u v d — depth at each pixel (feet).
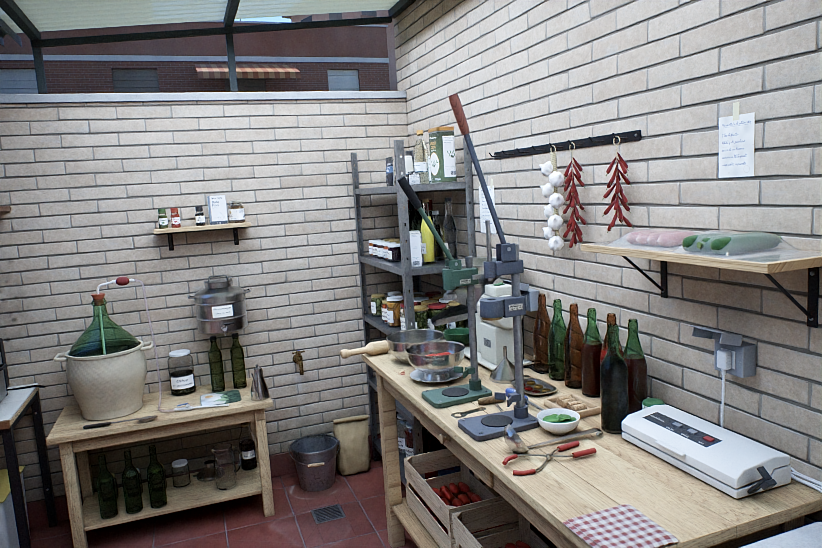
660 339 6.092
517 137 8.244
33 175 9.980
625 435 5.536
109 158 10.327
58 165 10.083
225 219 10.781
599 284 6.902
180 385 10.618
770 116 4.714
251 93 10.923
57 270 10.234
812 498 4.400
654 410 5.566
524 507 5.237
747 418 5.197
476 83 9.164
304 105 11.324
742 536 4.439
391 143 11.950
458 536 7.323
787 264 4.069
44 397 10.359
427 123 11.088
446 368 7.371
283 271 11.514
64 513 10.614
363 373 12.251
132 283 10.644
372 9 11.839
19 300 10.090
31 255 10.083
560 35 7.105
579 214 7.120
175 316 10.939
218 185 10.958
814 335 4.555
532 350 8.439
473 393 6.887
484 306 5.810
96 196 10.319
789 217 4.649
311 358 11.848
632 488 4.706
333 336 11.955
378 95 11.700
